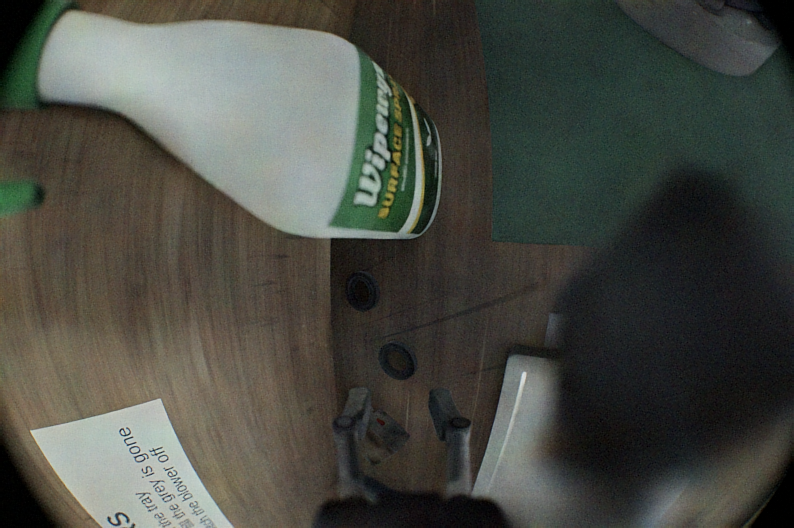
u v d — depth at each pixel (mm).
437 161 168
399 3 189
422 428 203
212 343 140
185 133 50
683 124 83
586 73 115
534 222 148
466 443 89
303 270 217
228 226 151
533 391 149
